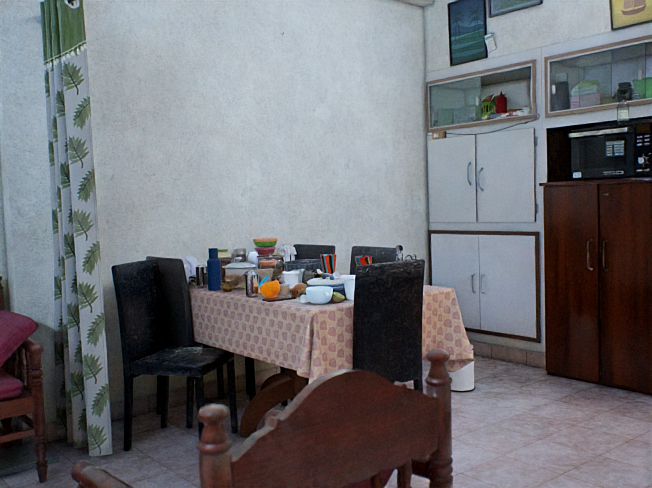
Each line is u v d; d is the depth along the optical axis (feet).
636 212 13.061
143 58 12.891
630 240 13.191
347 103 16.111
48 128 10.933
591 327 13.890
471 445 10.828
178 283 11.984
